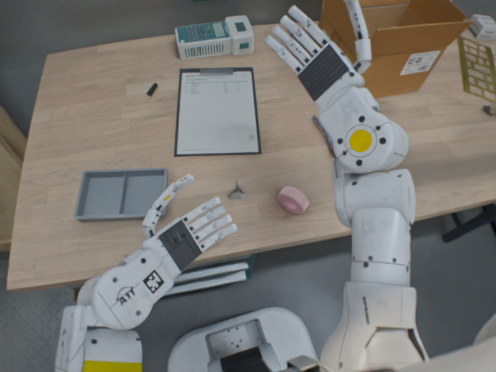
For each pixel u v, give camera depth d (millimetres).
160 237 485
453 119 851
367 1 794
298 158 767
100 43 975
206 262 687
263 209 698
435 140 810
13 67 962
